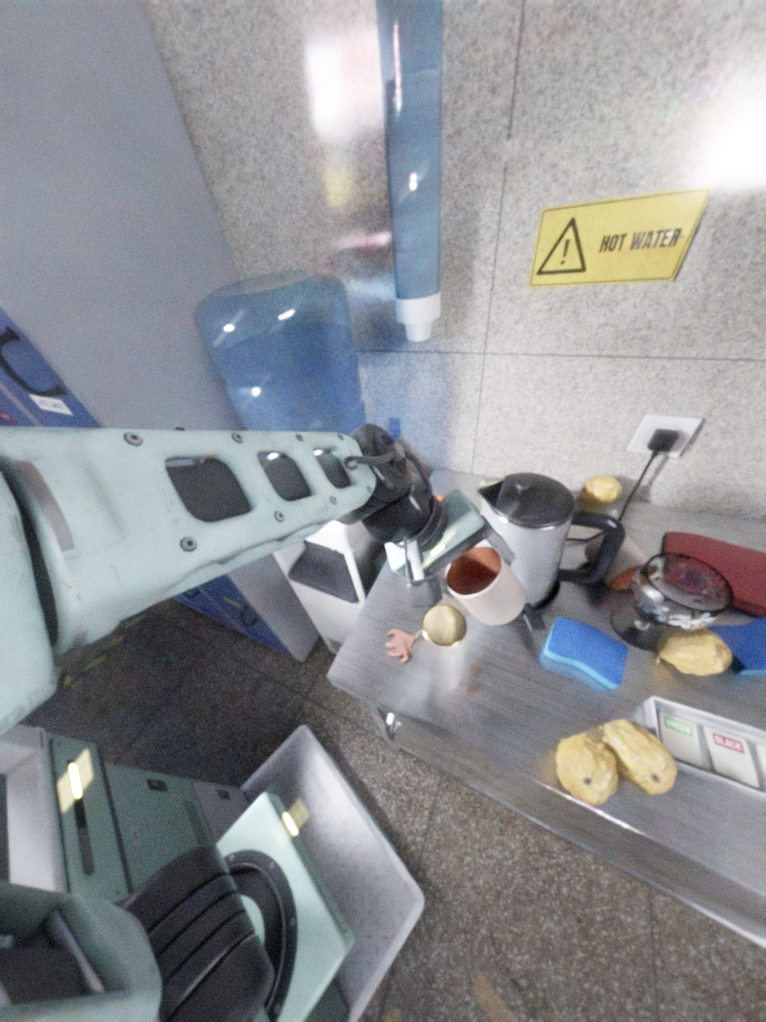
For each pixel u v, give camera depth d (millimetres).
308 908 337
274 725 1299
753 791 364
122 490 106
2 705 83
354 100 484
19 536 77
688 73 360
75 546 88
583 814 590
